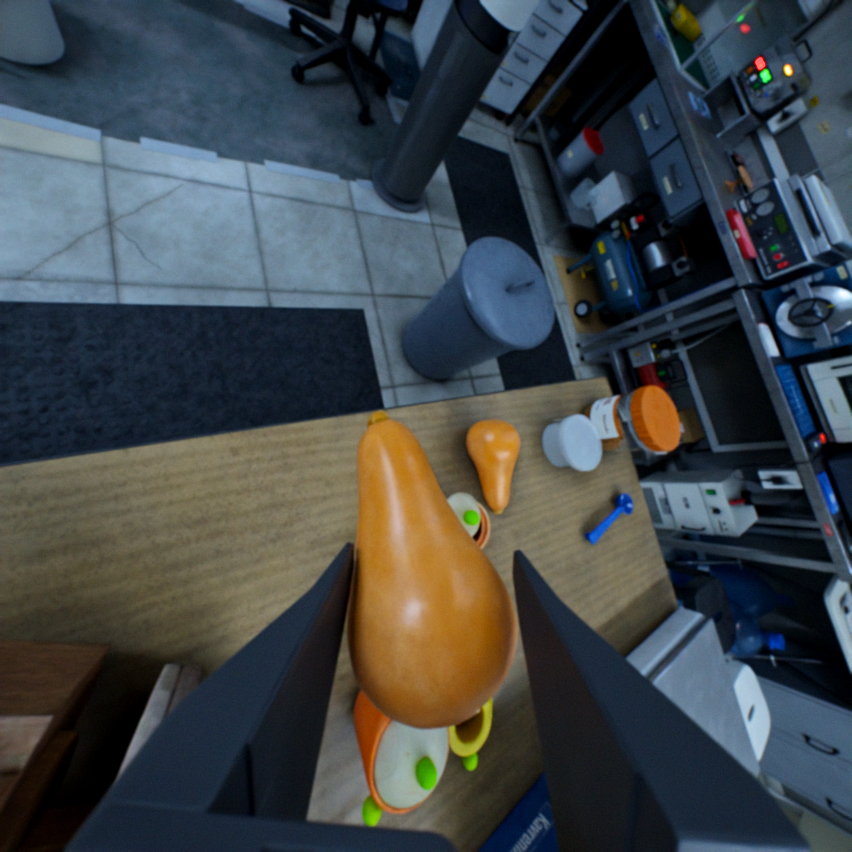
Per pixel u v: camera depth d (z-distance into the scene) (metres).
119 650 0.237
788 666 1.631
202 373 1.082
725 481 1.664
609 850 0.064
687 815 0.051
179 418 1.024
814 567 1.334
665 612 0.537
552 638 0.090
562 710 0.084
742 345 1.867
